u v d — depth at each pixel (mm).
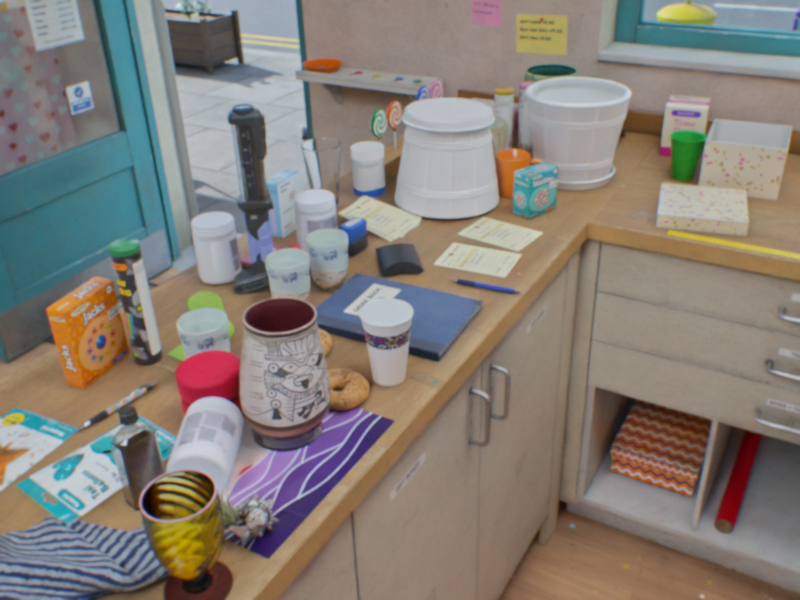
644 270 1765
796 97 2058
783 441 2339
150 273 3553
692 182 1944
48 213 3044
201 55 6666
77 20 2974
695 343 1782
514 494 1806
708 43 2231
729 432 2326
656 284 1766
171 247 3692
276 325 1152
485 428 1438
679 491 2163
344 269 1521
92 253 3264
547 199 1802
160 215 3528
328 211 1613
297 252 1470
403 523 1292
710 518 2089
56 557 938
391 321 1276
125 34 3151
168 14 7025
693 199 1777
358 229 1638
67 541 965
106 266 3329
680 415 2308
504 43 2384
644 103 2256
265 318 1136
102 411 1214
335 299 1475
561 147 1872
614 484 2208
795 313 1640
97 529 998
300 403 1094
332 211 1624
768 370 1688
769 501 2135
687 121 2043
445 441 1369
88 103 3097
